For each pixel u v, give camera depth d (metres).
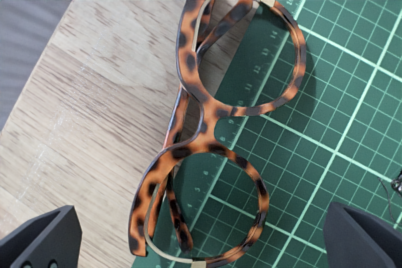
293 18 0.171
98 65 0.191
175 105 0.178
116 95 0.191
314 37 0.178
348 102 0.178
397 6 0.173
